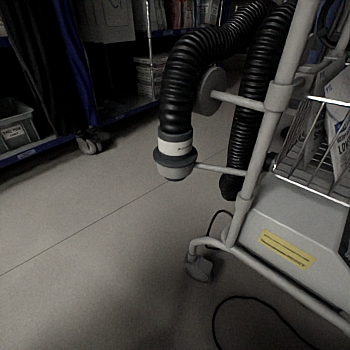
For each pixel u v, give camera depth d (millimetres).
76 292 668
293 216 386
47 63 901
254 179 336
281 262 418
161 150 344
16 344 561
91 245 806
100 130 1625
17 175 1173
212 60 310
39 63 882
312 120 320
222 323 596
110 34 1196
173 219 905
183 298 651
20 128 1021
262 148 297
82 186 1089
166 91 283
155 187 1075
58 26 908
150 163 1251
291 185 456
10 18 767
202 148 1384
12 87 1370
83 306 635
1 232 860
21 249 795
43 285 687
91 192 1051
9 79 1341
